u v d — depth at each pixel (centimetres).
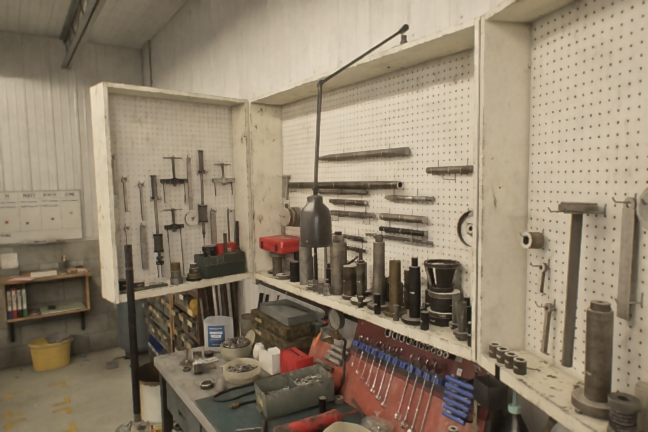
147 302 443.3
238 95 308.7
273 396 177.6
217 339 248.3
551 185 119.7
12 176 454.5
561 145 115.6
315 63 230.9
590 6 105.1
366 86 193.3
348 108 204.3
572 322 105.1
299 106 238.3
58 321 484.1
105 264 209.7
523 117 126.8
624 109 97.1
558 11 115.0
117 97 213.5
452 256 160.8
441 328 152.3
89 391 406.9
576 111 110.3
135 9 394.7
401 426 160.7
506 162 126.8
